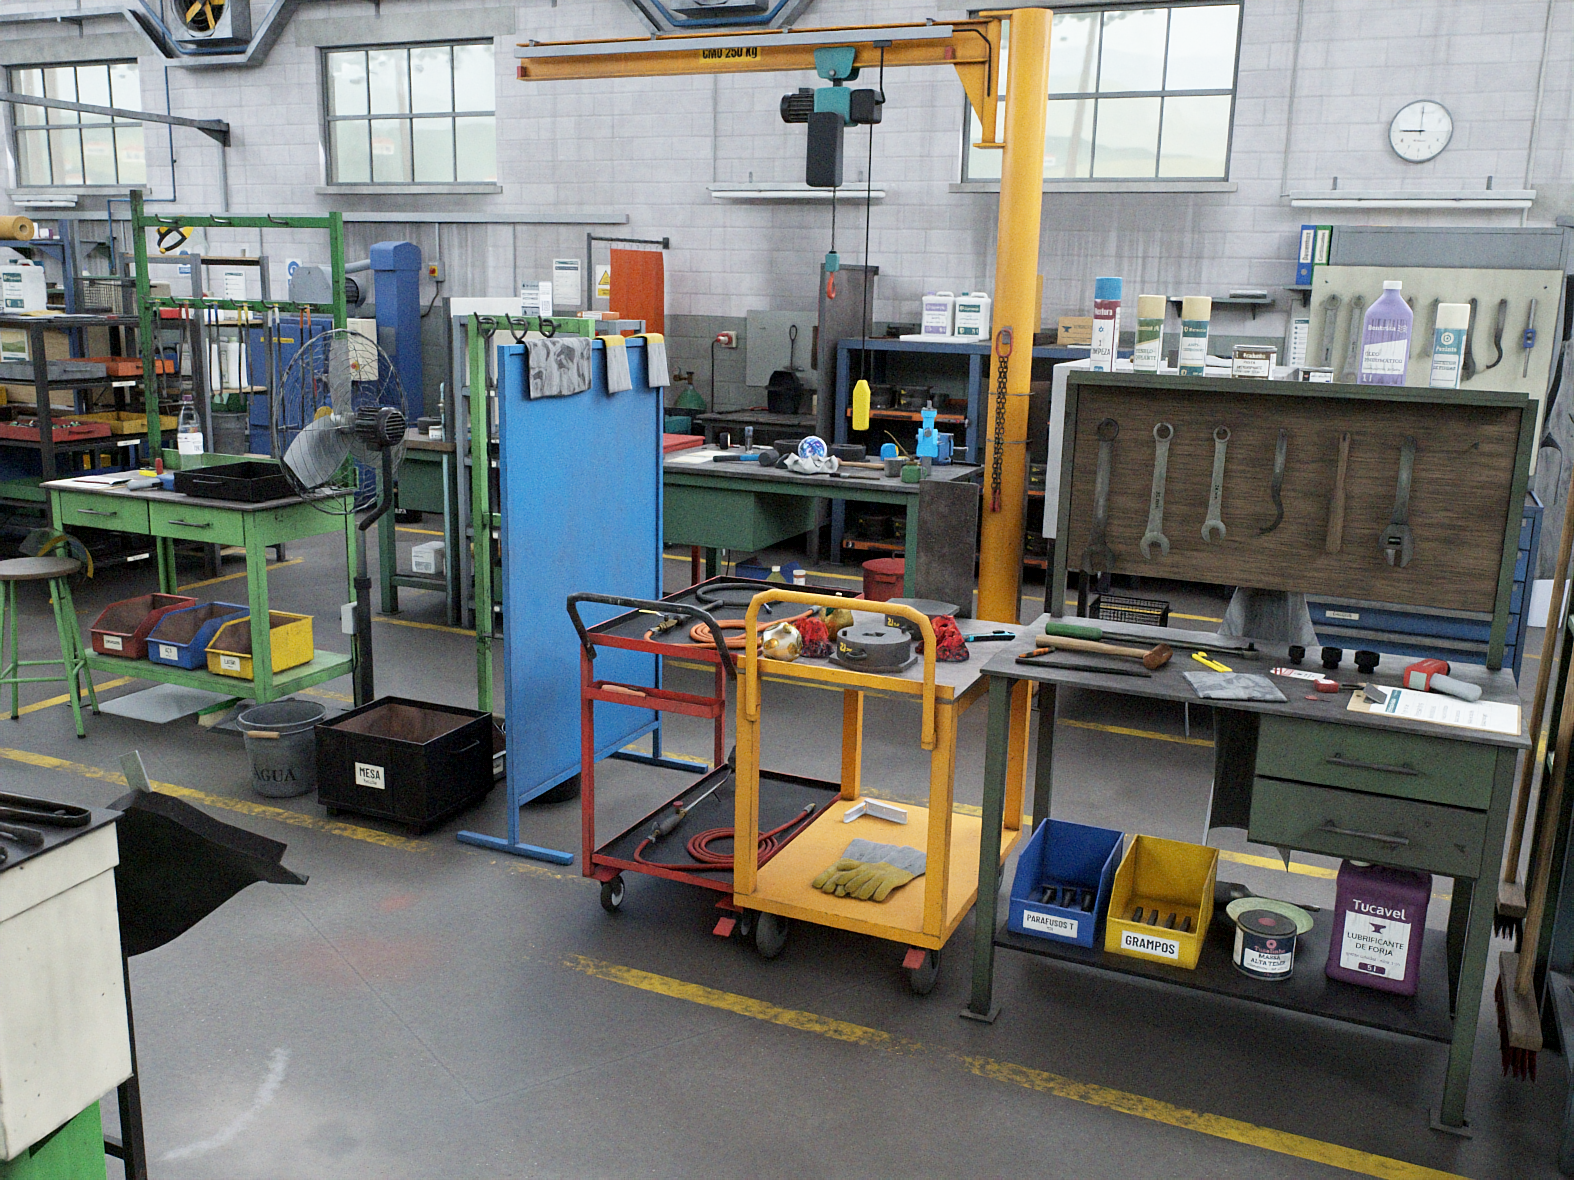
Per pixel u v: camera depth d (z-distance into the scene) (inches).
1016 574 234.91
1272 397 127.93
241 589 290.72
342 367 187.53
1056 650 127.17
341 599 284.15
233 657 197.80
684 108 355.89
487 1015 126.31
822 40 227.12
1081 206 320.20
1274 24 296.59
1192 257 312.52
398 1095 113.68
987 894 125.34
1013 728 149.41
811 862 141.87
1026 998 131.77
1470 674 122.59
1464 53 283.34
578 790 180.14
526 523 157.04
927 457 235.46
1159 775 193.25
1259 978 120.38
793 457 235.30
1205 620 284.95
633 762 193.14
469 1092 114.36
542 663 163.33
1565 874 122.18
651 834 151.34
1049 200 322.89
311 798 176.99
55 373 263.50
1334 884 158.95
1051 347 301.72
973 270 333.44
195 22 413.47
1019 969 137.34
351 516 206.71
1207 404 130.40
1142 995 132.86
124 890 84.64
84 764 186.90
